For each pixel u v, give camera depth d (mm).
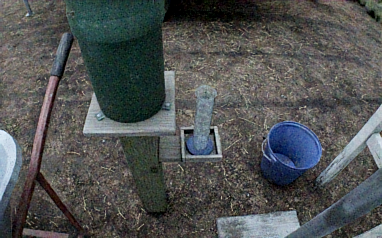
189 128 629
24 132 1148
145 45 328
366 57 1678
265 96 1338
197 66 1498
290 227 853
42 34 1807
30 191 553
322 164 1050
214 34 1759
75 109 1255
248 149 1108
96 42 296
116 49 311
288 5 2222
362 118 1242
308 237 484
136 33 299
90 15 269
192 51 1606
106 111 423
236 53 1604
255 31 1814
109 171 1023
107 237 838
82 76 1436
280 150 1071
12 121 1193
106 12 267
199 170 1037
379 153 608
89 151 1087
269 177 970
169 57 1556
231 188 982
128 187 978
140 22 291
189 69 1476
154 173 645
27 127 1169
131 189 973
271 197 953
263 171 1000
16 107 1262
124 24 282
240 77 1439
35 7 2204
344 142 1132
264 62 1548
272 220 875
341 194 946
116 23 277
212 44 1667
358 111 1281
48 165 1030
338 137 1153
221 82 1405
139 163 600
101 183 985
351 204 345
